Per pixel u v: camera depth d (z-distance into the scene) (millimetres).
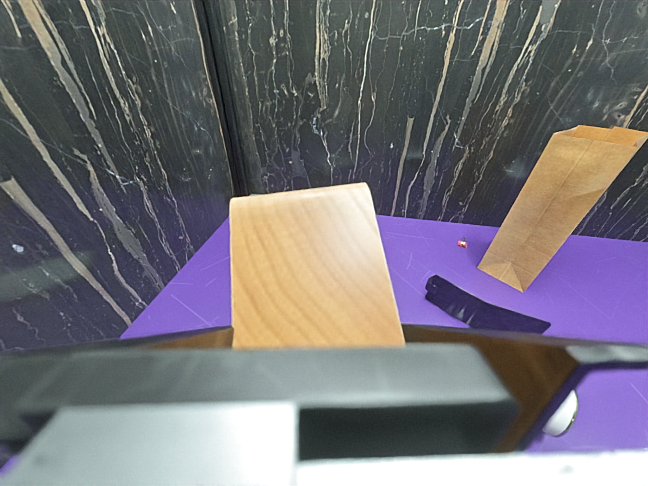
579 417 356
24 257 299
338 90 613
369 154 695
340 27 540
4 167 273
